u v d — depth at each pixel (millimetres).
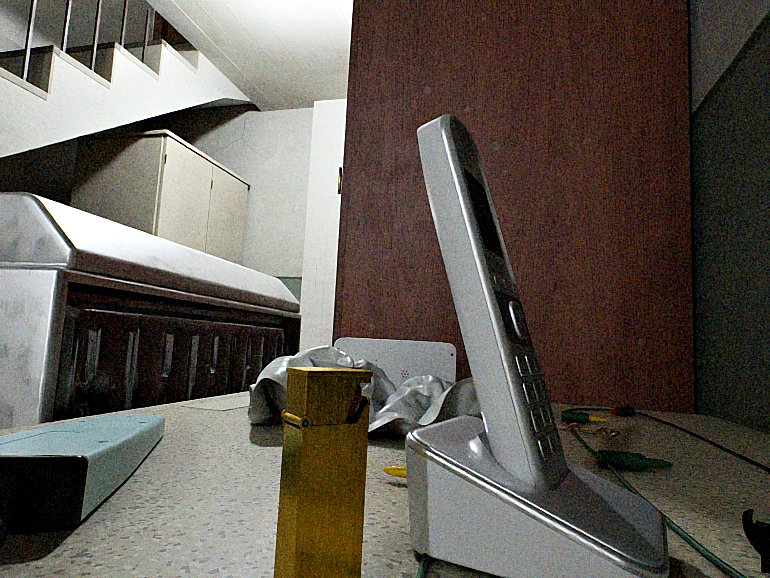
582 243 755
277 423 414
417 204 830
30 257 560
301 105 3103
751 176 571
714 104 683
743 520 166
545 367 748
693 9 774
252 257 3107
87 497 184
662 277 721
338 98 2990
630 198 745
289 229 3063
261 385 389
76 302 582
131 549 162
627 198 746
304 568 127
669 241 724
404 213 835
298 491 128
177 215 2471
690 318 705
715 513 231
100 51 2045
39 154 2717
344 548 133
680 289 713
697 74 750
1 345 537
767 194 534
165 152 2380
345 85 2834
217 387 877
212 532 179
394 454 320
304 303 2897
